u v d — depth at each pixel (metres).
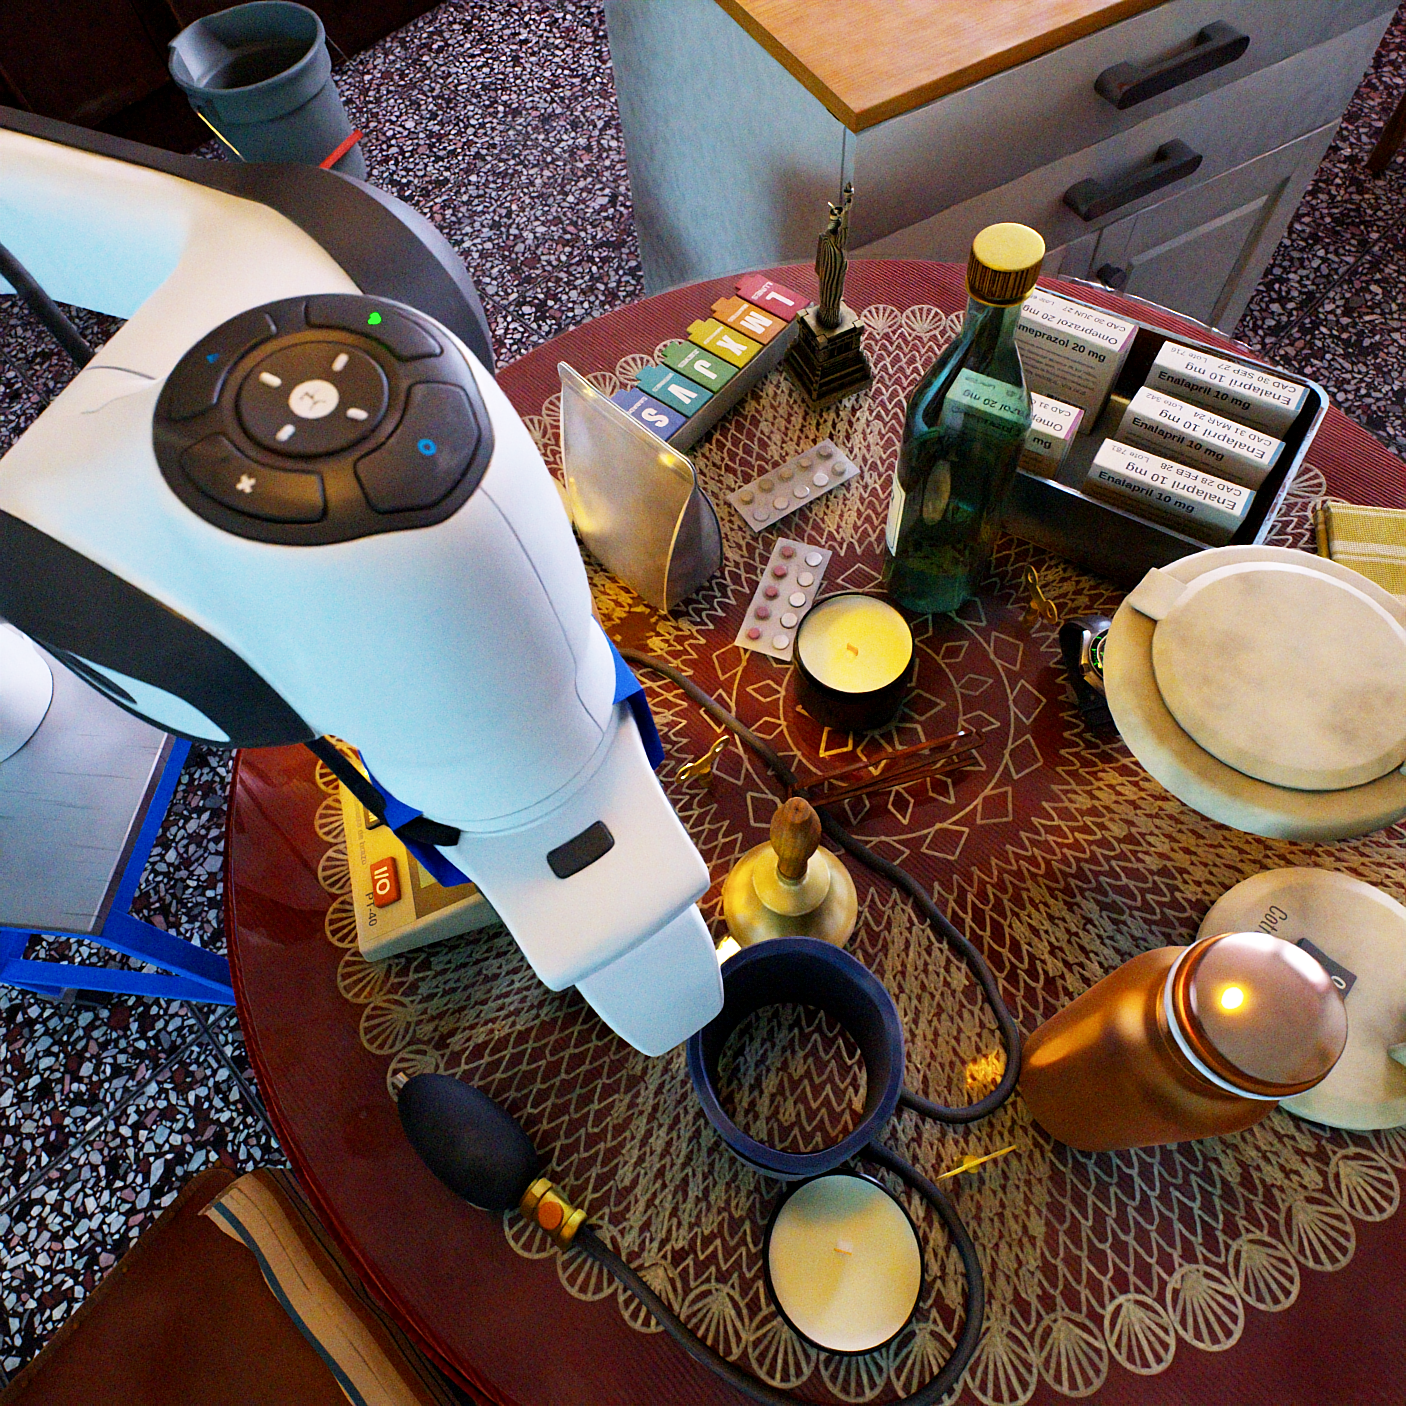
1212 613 0.396
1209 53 0.983
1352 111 2.011
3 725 0.891
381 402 0.203
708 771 0.609
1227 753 0.369
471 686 0.234
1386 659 0.379
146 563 0.230
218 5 2.141
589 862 0.302
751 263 1.245
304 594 0.200
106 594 0.239
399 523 0.197
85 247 0.318
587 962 0.298
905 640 0.614
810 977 0.486
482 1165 0.494
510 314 1.953
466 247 2.061
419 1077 0.529
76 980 1.177
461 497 0.204
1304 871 0.554
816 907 0.535
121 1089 1.312
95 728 0.913
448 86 2.345
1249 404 0.644
